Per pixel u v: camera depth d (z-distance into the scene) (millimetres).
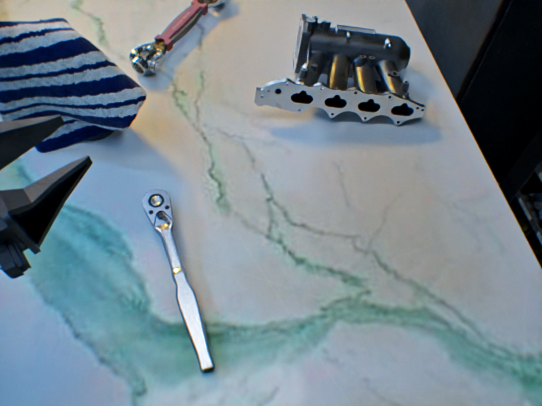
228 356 652
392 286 709
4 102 750
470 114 1515
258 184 789
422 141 843
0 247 412
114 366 642
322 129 850
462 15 1355
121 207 760
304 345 662
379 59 870
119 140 824
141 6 992
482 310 696
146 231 740
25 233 417
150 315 676
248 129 845
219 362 648
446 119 869
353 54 865
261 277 709
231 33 963
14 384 627
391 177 804
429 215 770
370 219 763
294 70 887
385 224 759
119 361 645
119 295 689
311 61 852
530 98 1508
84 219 747
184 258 720
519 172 1692
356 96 822
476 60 1334
